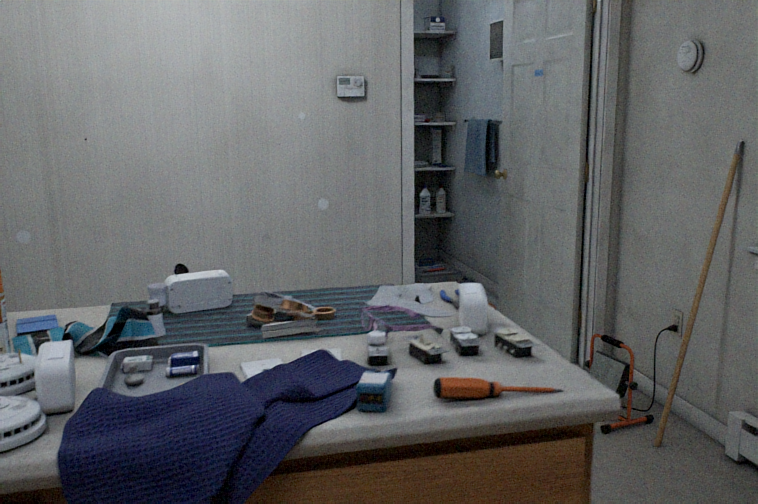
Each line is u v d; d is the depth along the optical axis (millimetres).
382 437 989
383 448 1034
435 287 1724
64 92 2848
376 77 3117
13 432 928
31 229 2920
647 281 3341
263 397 1023
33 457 901
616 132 3443
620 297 3573
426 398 1073
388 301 1572
